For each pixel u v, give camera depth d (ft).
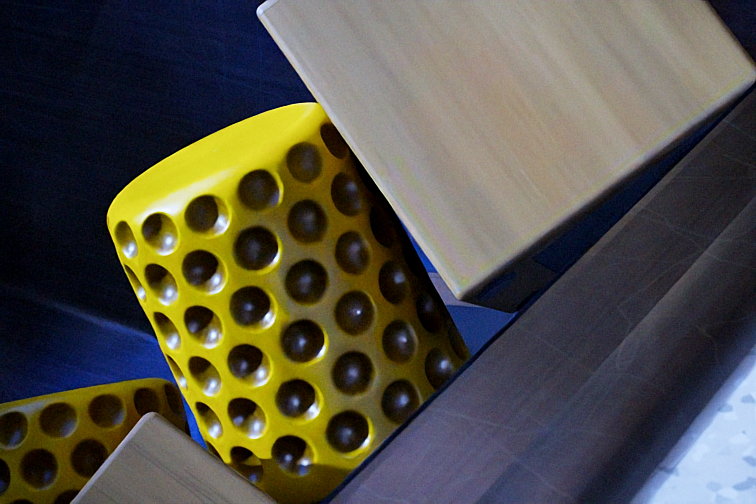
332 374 1.184
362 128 1.178
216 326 1.188
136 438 1.116
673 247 0.923
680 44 1.151
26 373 1.984
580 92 1.157
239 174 1.154
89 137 1.959
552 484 0.733
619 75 1.154
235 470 1.113
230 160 1.177
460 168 1.164
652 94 1.150
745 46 1.413
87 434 1.358
